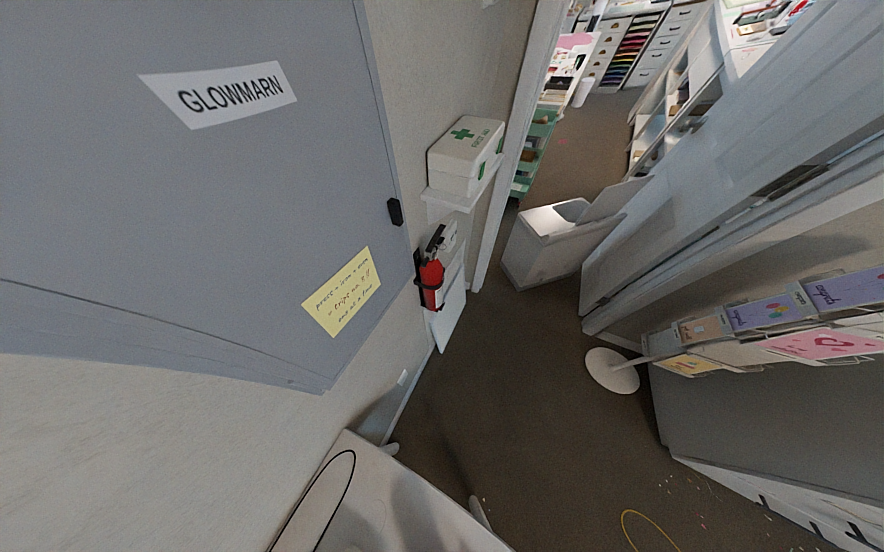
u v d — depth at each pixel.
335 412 0.579
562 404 1.368
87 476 0.239
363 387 0.684
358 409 0.714
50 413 0.205
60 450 0.219
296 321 0.226
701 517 1.161
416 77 0.412
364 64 0.203
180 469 0.299
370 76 0.210
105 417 0.227
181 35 0.123
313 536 0.556
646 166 2.687
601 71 4.294
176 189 0.131
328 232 0.221
